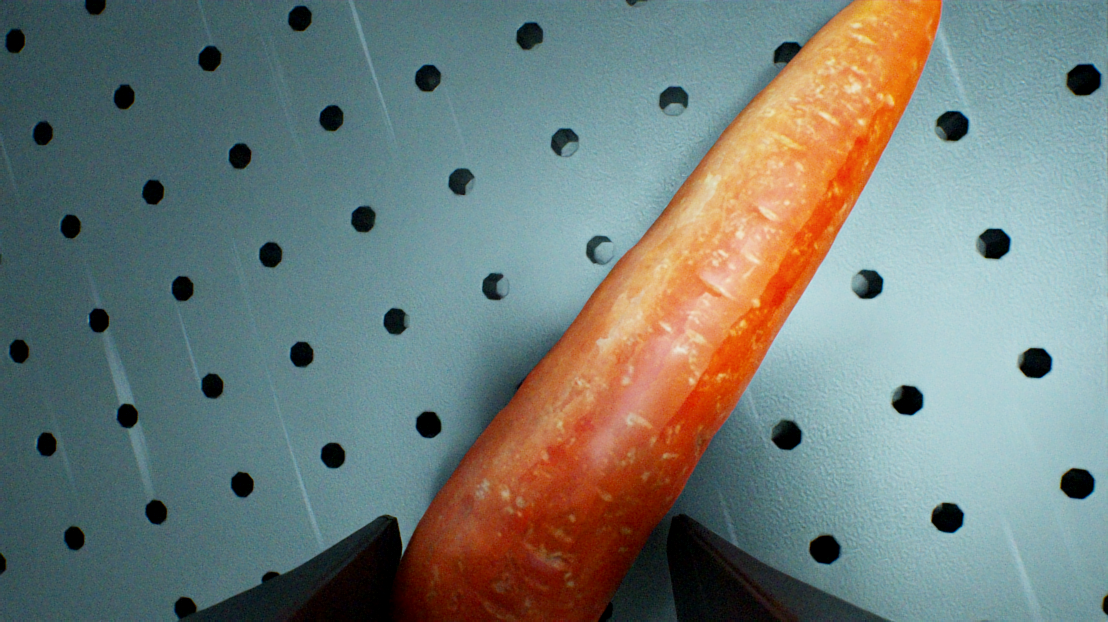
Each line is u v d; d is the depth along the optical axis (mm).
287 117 166
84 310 177
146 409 174
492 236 158
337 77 164
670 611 153
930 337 143
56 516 180
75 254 177
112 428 176
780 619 83
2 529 182
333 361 165
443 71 159
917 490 144
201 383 172
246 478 177
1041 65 138
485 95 158
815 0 145
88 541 178
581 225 155
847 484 146
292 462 168
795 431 155
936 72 142
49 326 179
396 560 139
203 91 170
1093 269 137
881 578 145
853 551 146
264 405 169
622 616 155
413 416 162
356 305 164
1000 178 140
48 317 179
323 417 166
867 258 145
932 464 143
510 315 158
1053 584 140
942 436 143
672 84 151
